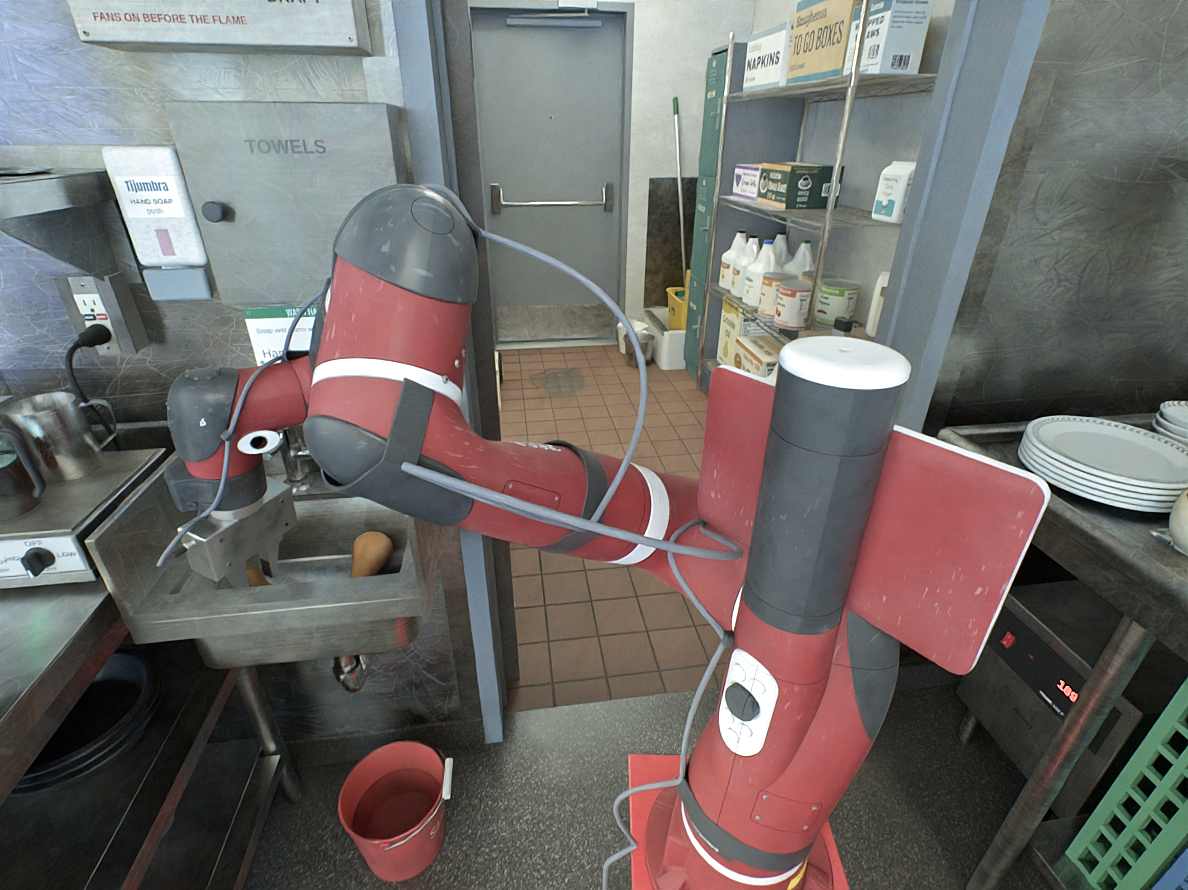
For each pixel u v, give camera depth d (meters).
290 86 0.811
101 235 0.848
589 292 4.306
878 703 0.507
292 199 0.768
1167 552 0.858
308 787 1.407
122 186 0.756
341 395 0.375
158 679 0.986
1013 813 1.054
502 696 1.590
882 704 0.509
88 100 0.786
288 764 1.316
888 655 0.513
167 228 0.786
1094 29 0.925
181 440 0.680
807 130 3.017
